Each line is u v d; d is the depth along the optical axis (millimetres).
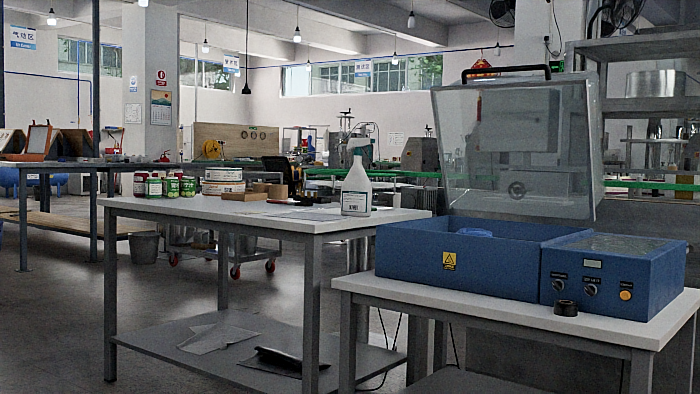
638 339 1352
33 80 11889
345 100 14371
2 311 3717
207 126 10207
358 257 3060
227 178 2884
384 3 10851
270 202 2571
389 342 3156
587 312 1534
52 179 11681
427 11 11449
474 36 12353
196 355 2416
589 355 2253
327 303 4116
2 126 6614
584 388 2269
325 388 2114
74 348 3076
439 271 1781
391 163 12809
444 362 2356
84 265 5201
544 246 1619
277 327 2825
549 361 2344
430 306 1666
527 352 2395
